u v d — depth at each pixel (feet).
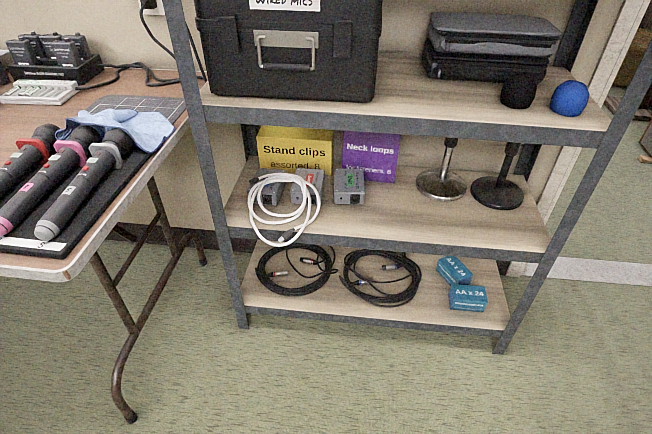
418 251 3.441
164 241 5.450
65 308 4.671
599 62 3.339
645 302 4.839
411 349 4.345
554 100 2.693
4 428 3.648
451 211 3.675
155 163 2.661
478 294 4.152
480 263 4.717
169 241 4.219
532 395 3.969
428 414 3.826
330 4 2.375
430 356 4.285
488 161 4.119
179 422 3.737
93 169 2.280
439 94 2.918
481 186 3.853
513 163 4.102
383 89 2.967
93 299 4.776
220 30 2.485
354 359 4.250
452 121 2.633
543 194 4.260
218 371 4.126
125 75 3.701
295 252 4.814
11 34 3.762
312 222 3.539
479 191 3.813
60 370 4.094
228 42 2.529
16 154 2.356
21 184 2.369
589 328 4.558
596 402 3.915
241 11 2.445
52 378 4.027
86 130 2.519
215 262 5.252
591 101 2.884
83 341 4.352
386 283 4.477
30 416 3.738
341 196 3.651
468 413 3.835
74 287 4.906
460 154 4.103
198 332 4.466
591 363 4.231
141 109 3.169
